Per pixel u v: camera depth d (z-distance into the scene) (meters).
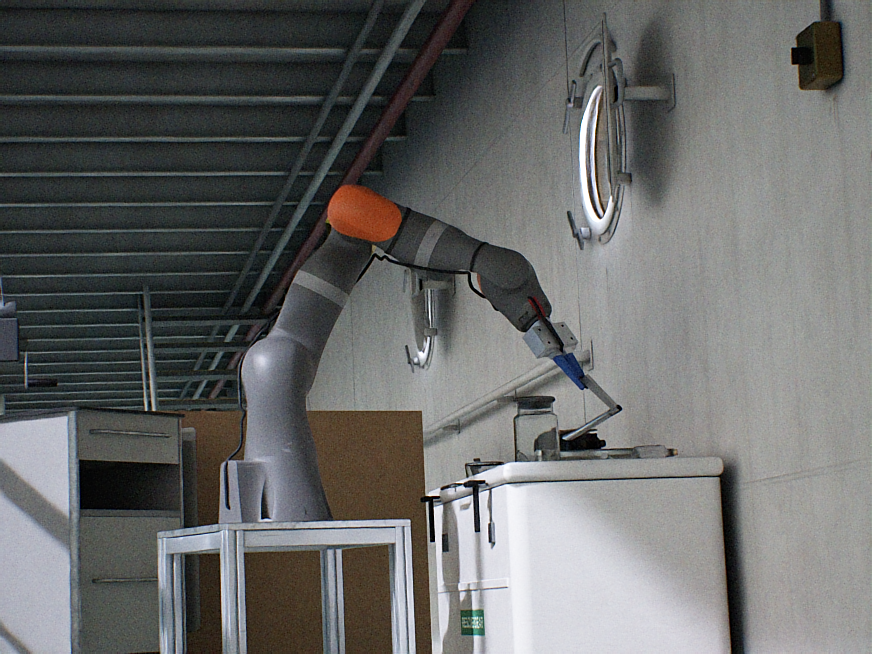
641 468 4.620
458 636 5.211
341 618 5.192
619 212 5.593
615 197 5.591
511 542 4.585
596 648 4.561
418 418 6.689
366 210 4.948
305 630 6.432
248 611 6.363
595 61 5.824
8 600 5.752
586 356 5.924
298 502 4.886
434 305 8.405
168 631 4.956
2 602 5.763
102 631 5.678
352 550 6.532
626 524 4.609
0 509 5.798
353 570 6.524
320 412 6.551
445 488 5.053
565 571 4.572
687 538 4.628
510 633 4.598
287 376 4.913
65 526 5.662
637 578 4.597
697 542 4.631
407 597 4.906
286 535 4.768
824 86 4.056
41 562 5.698
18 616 5.726
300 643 6.419
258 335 5.057
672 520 4.628
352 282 5.034
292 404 4.917
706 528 4.639
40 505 5.718
